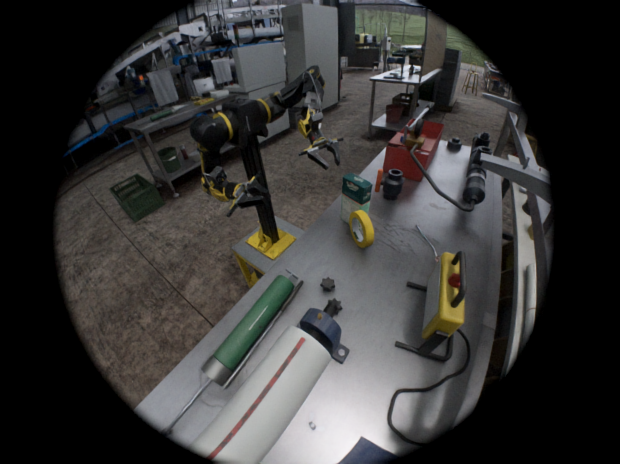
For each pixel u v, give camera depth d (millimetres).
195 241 2029
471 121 3990
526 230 649
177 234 2122
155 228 2220
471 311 501
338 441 347
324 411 388
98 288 1680
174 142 4174
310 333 404
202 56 8293
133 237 2142
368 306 543
